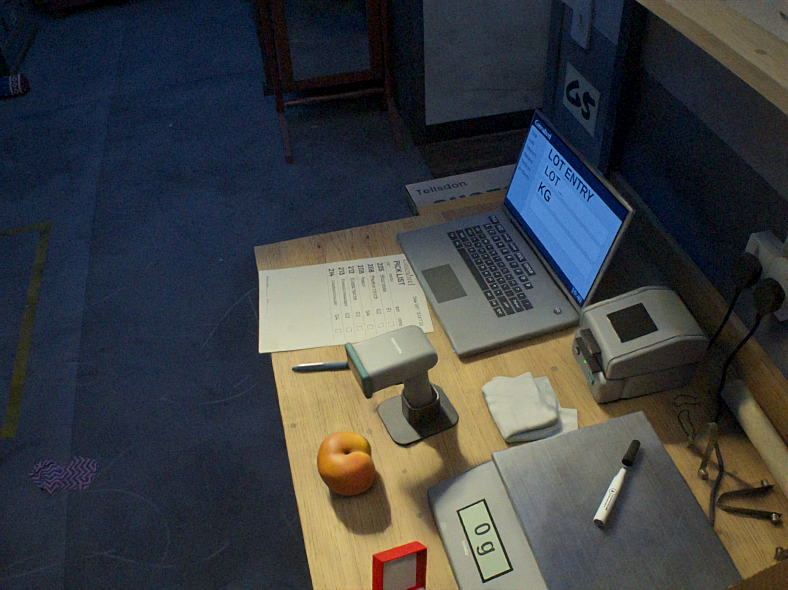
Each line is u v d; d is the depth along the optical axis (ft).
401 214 9.467
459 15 9.398
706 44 1.762
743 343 3.393
